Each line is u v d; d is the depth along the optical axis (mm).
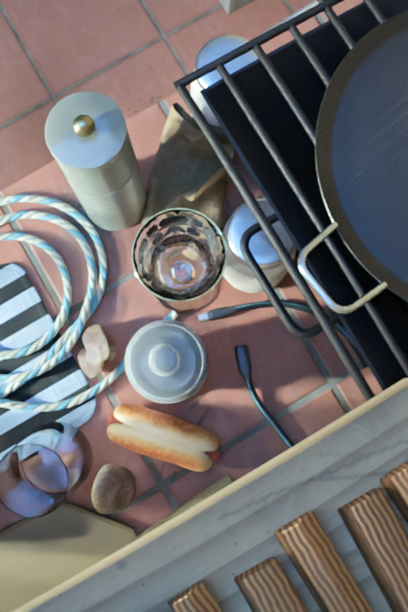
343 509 292
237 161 842
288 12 1714
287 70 612
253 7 1716
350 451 300
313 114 656
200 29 1709
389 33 584
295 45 599
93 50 1704
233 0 1658
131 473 786
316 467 300
